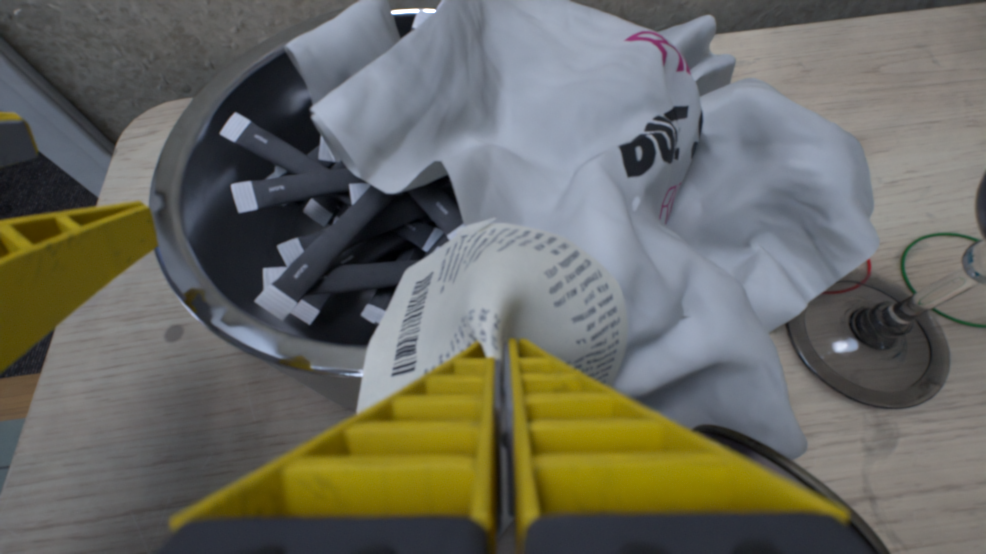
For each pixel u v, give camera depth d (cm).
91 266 10.1
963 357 23.5
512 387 7.5
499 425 7.0
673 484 5.2
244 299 19.4
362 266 18.1
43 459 22.9
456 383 8.0
